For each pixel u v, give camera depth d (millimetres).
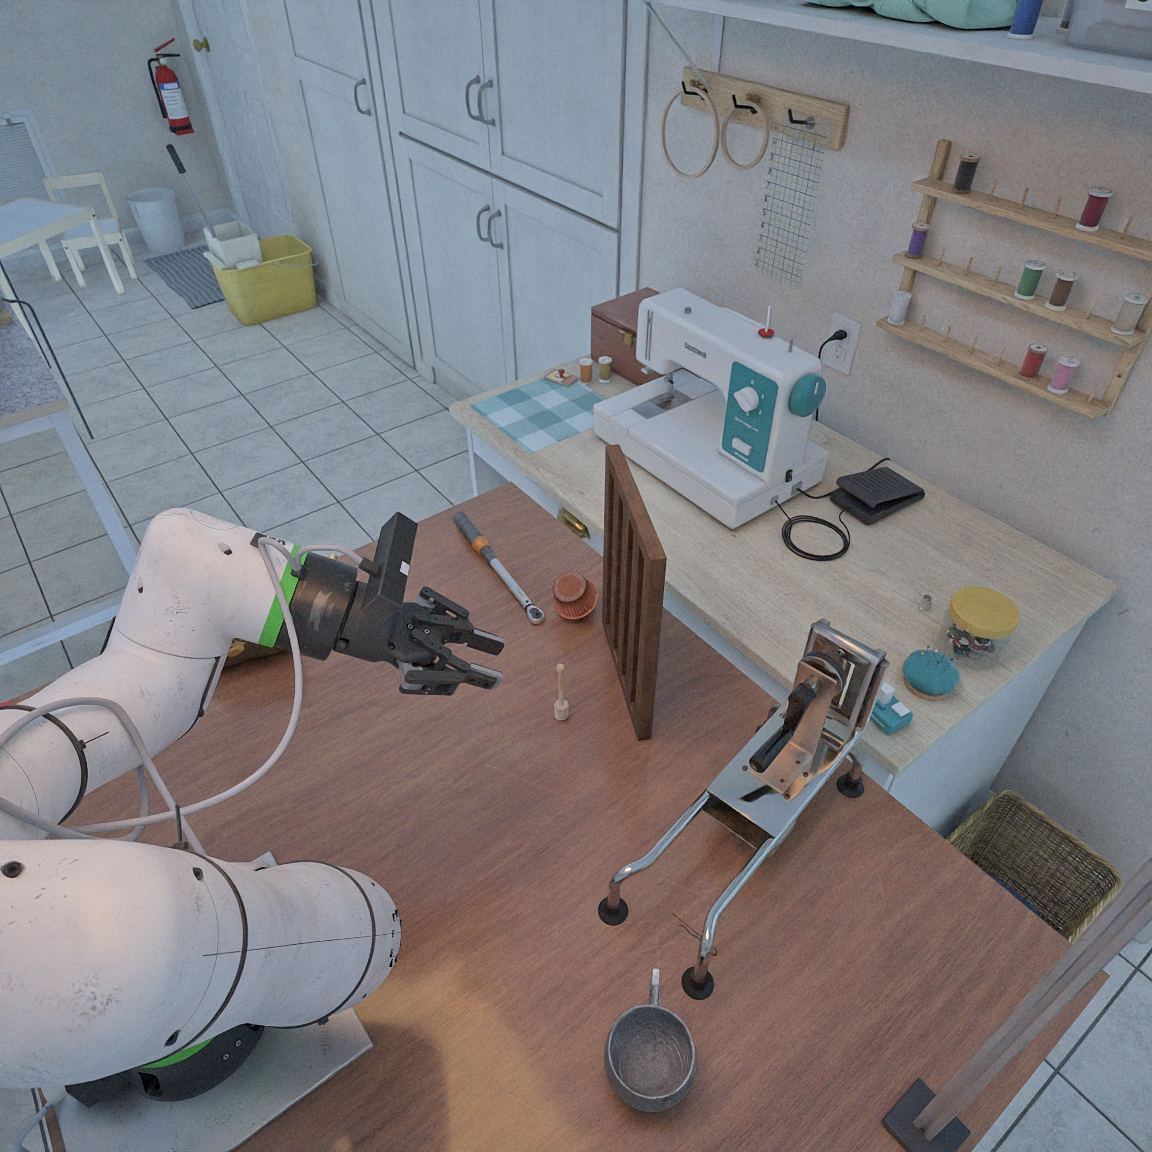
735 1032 880
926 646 1282
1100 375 1304
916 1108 817
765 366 1358
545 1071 853
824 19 1155
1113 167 1174
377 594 736
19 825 520
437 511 2762
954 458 1578
